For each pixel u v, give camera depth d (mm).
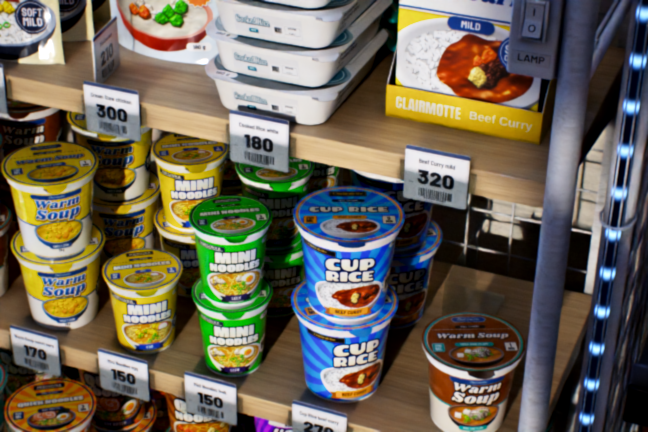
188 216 1412
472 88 1167
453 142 1163
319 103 1169
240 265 1282
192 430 1526
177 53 1290
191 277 1452
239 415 1616
